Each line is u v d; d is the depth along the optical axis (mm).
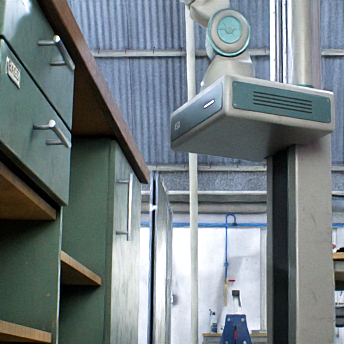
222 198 9891
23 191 1536
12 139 1371
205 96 2067
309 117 2051
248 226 10196
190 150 2256
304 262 2136
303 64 2129
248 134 2106
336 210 9445
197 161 9783
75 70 1913
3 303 1759
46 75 1600
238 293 4414
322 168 2210
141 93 9596
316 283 2140
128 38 9359
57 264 1772
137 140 9757
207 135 2118
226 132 2091
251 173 9749
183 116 2185
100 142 2404
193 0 2236
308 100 2058
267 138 2139
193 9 2227
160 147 9744
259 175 9750
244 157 2320
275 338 2185
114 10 9213
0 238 1787
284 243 2190
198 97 2110
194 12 2237
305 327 2104
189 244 10179
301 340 2093
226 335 4432
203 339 9456
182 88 9553
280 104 2022
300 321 2101
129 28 9313
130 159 2643
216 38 2191
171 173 9787
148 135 9725
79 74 1938
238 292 4415
